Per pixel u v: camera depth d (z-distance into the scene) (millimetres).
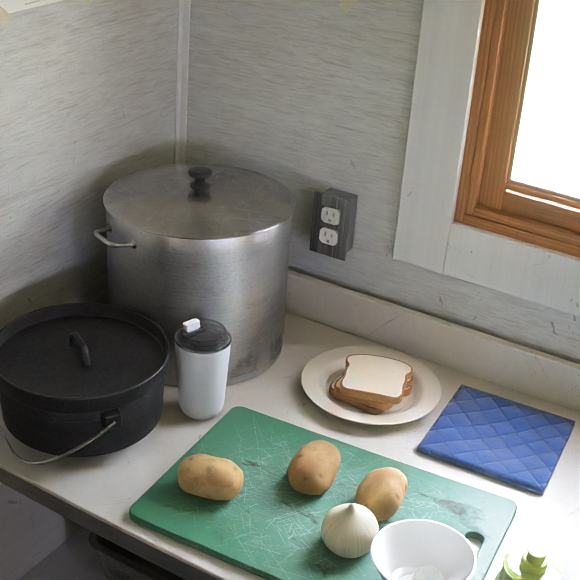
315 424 1475
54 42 1411
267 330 1553
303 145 1659
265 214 1479
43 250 1541
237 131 1718
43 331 1429
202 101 1731
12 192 1434
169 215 1441
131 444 1345
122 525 1243
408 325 1649
